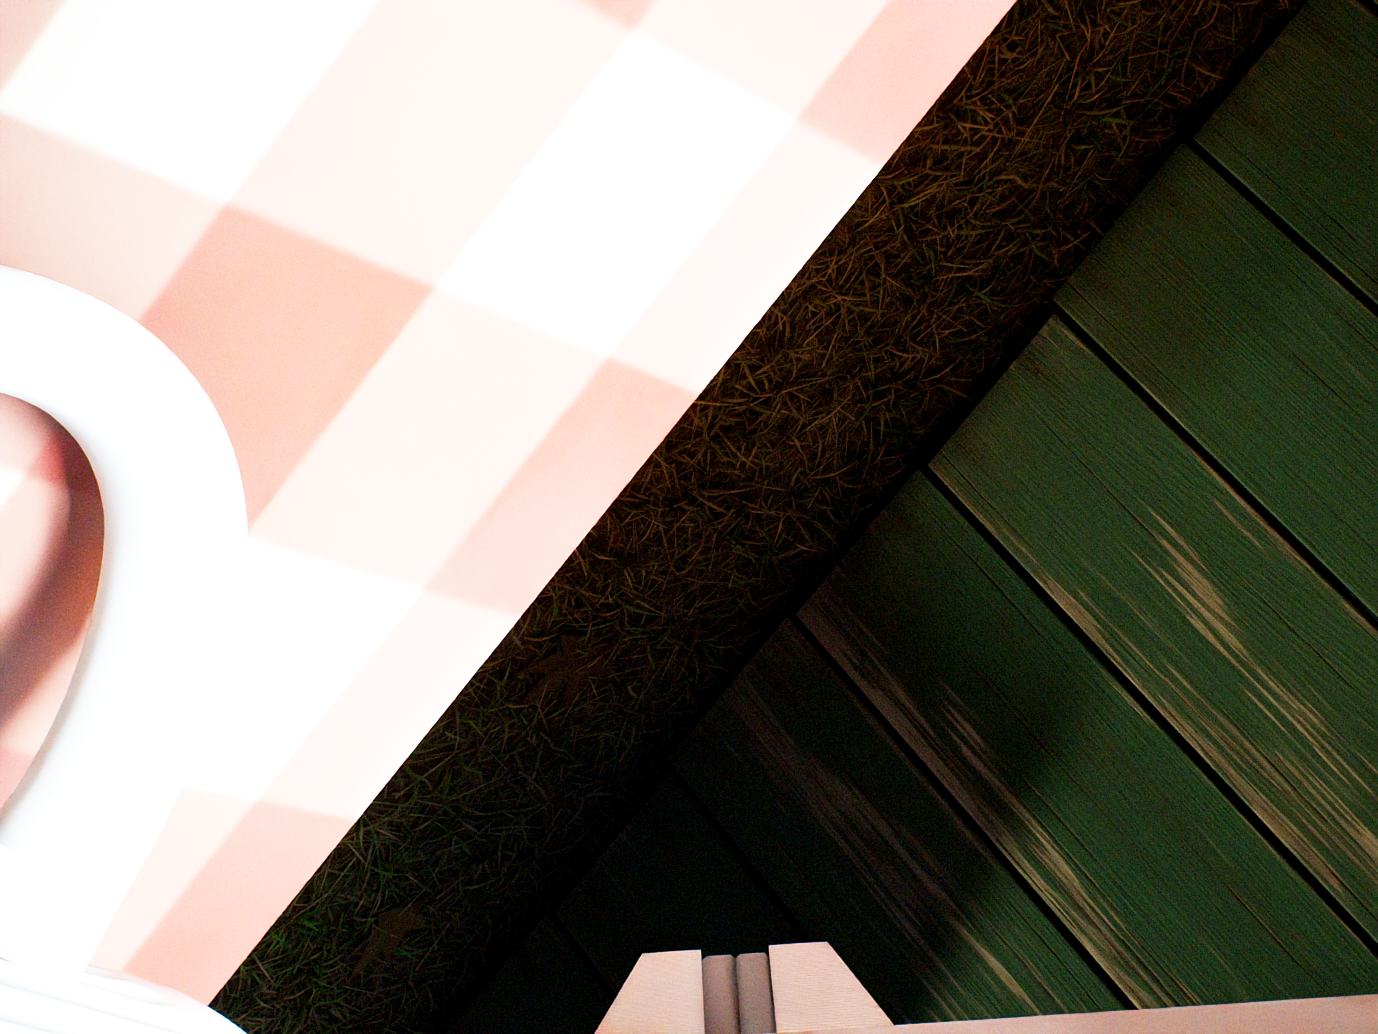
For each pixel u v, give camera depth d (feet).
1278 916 5.892
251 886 1.145
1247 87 6.276
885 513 6.563
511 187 0.985
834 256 6.104
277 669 1.074
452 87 0.944
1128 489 6.250
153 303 0.933
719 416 6.227
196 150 0.904
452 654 1.122
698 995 0.614
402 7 0.912
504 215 0.992
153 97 0.883
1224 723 6.032
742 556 6.586
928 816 6.362
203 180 0.913
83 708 0.945
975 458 6.465
